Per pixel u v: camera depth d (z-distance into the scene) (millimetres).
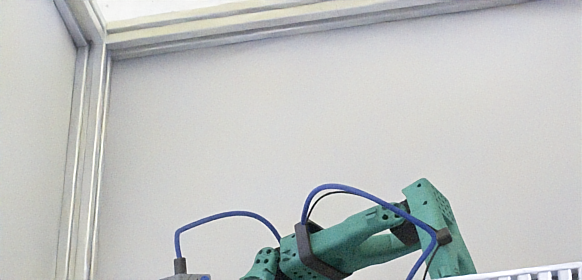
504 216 1721
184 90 1937
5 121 1661
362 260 1314
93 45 1976
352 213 1769
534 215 1713
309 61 1920
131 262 1797
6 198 1633
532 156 1761
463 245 1266
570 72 1820
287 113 1878
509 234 1705
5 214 1624
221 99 1914
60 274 1760
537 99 1807
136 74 1971
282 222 1784
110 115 1939
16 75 1717
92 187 1828
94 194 1832
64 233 1794
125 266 1795
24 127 1723
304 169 1822
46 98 1816
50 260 1754
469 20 1902
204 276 1305
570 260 1668
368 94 1868
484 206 1735
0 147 1635
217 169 1851
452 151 1790
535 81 1824
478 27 1892
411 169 1788
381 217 1273
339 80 1891
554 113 1790
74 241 1795
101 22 1964
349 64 1902
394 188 1777
